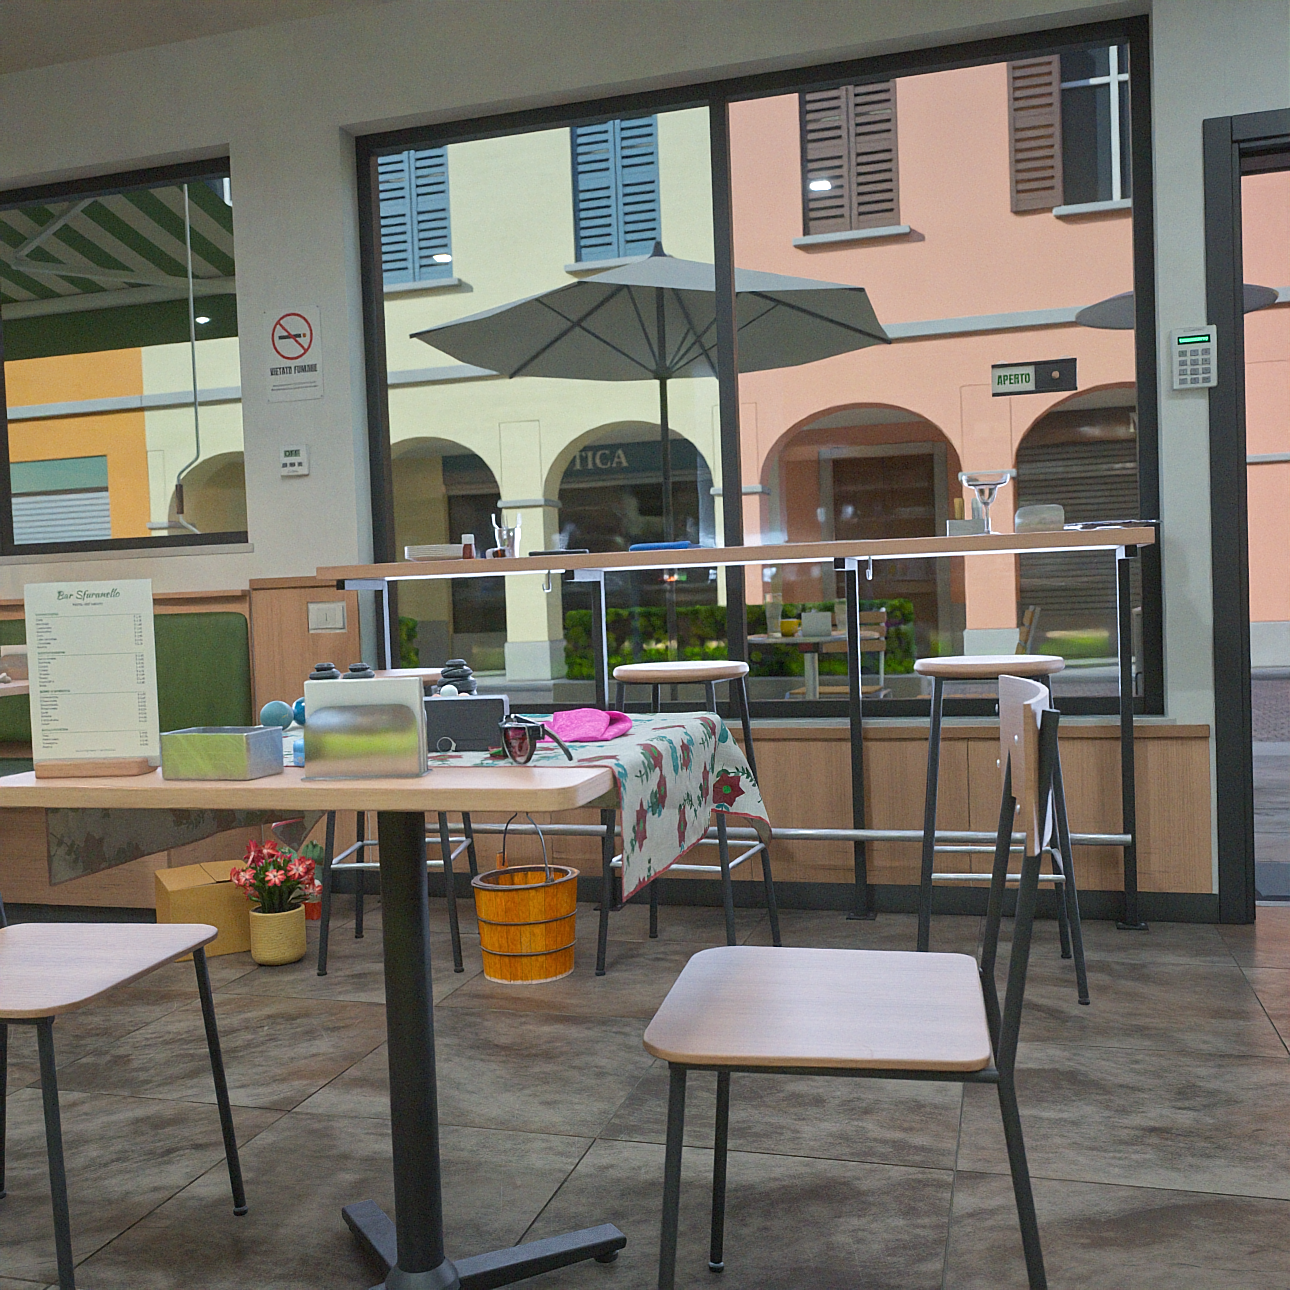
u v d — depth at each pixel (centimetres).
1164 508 335.0
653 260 556.4
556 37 376.0
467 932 354.7
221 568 416.5
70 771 139.7
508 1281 167.4
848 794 361.3
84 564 431.5
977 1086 232.6
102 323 576.4
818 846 364.4
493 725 148.9
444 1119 226.6
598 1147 212.7
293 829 210.7
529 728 133.2
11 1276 178.0
